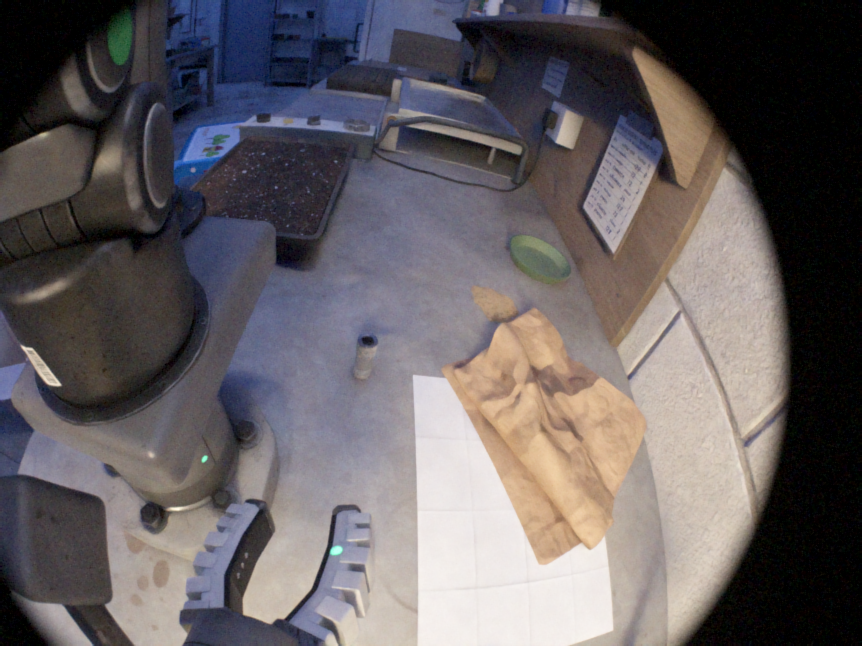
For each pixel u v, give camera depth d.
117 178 0.089
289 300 0.465
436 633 0.253
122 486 0.249
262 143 0.682
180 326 0.159
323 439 0.357
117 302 0.116
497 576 0.288
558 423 0.380
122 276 0.113
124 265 0.111
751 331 0.233
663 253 0.375
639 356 0.450
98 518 0.058
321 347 0.425
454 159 0.849
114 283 0.111
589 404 0.407
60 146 0.066
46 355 0.111
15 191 0.068
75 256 0.098
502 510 0.330
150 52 0.132
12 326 0.100
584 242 0.596
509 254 0.604
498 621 0.261
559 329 0.503
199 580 0.132
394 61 2.037
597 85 0.490
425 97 0.953
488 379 0.398
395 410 0.387
